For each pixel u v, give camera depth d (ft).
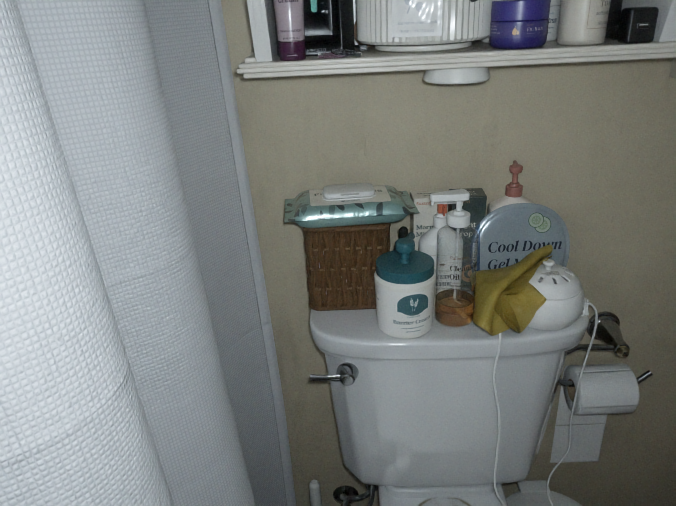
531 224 2.919
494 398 2.905
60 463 1.243
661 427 3.819
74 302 1.219
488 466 3.156
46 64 1.612
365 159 3.062
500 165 3.062
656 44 2.186
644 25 2.171
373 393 2.916
